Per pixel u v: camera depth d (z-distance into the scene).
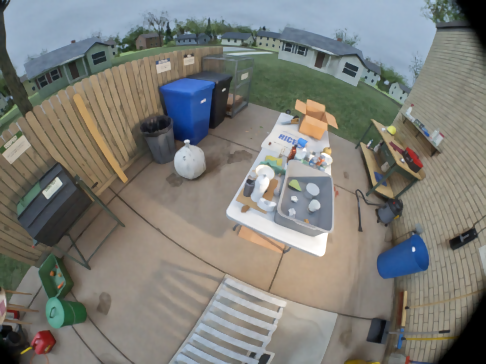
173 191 1.929
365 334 0.646
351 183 2.178
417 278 0.657
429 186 0.978
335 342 0.694
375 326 0.665
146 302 1.013
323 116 1.737
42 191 0.677
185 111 2.020
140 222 1.590
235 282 0.898
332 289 1.118
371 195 2.003
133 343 0.690
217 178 2.119
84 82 1.027
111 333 0.695
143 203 1.767
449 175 0.640
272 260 1.401
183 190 1.950
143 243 1.427
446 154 0.716
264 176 0.935
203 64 2.626
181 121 2.216
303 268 1.322
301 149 1.495
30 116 0.627
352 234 1.551
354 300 0.974
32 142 0.720
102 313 0.810
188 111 1.993
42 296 0.618
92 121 1.279
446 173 0.695
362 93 9.858
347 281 1.148
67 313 0.528
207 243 1.510
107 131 1.579
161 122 2.135
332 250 1.434
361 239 1.486
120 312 0.878
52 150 0.961
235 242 1.534
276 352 0.735
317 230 0.774
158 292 1.105
